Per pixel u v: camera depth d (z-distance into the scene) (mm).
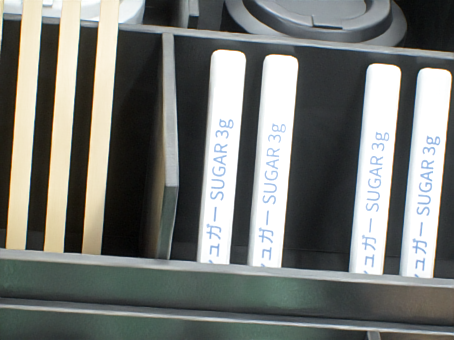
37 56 400
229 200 409
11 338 361
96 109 403
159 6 583
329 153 438
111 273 354
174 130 362
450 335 369
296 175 443
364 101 415
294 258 460
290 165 440
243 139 433
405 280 362
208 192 408
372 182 414
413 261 418
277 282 359
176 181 343
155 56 411
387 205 416
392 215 456
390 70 412
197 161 437
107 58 403
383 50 415
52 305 357
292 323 364
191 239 458
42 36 405
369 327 367
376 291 363
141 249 432
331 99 424
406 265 418
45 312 356
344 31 511
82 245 450
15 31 403
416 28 589
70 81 402
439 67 419
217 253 410
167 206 345
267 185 410
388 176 414
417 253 418
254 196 412
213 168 408
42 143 430
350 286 361
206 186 409
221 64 405
